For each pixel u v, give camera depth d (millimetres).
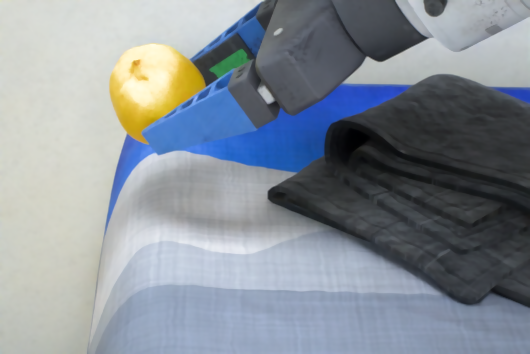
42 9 944
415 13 628
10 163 1003
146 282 707
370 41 643
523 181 762
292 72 633
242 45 722
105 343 695
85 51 961
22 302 1066
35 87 973
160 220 764
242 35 720
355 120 794
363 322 683
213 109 657
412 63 978
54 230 1034
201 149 846
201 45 963
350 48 645
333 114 909
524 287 704
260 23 714
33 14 945
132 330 672
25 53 960
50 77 970
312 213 775
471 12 612
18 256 1044
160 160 833
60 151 1000
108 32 955
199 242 744
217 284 708
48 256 1045
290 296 702
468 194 762
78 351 1092
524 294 697
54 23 949
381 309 694
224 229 760
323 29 636
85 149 1000
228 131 663
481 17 615
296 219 776
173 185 801
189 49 964
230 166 831
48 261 1048
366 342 667
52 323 1077
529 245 736
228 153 846
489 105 846
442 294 709
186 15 951
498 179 764
